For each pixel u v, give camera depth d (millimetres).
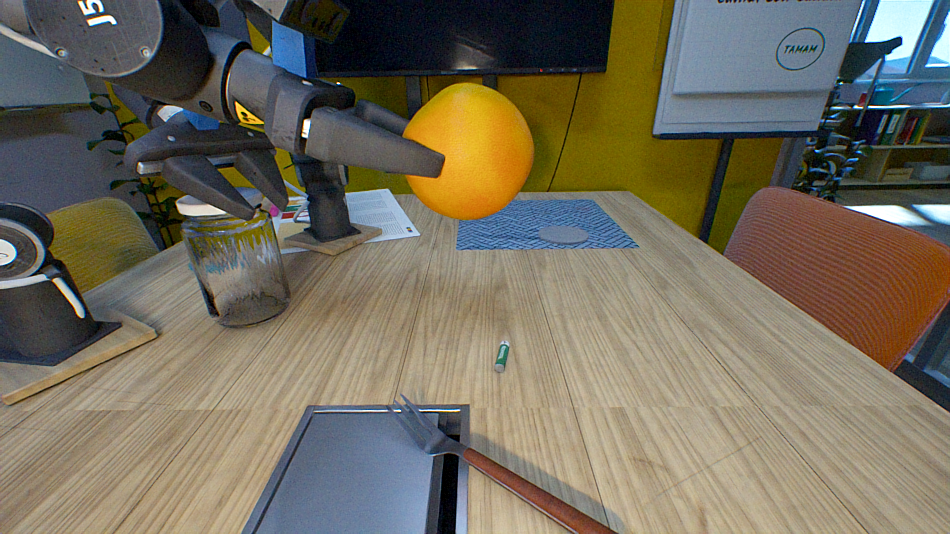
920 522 264
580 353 435
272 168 453
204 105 259
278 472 305
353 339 466
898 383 384
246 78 255
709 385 386
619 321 491
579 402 368
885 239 588
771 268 780
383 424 347
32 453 327
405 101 1967
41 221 419
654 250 696
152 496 290
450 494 431
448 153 262
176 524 271
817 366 408
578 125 2008
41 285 401
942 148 3972
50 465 316
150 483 300
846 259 637
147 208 2186
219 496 289
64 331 423
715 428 338
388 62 1544
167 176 375
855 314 612
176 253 722
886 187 3902
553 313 511
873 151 3875
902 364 1504
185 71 225
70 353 422
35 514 280
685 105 1656
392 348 449
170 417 360
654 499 282
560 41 1508
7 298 388
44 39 188
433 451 318
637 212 899
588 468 305
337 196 716
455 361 426
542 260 665
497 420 350
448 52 1528
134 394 388
